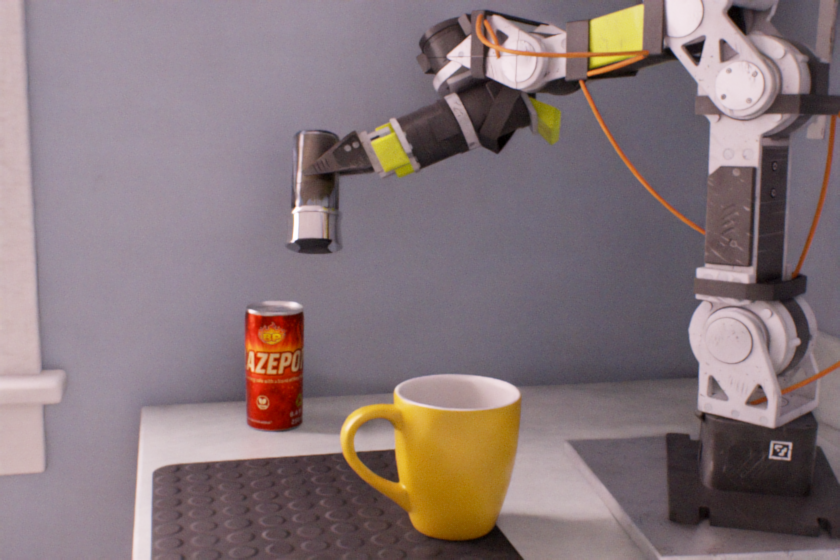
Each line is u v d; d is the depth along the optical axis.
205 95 0.969
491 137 0.890
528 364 1.115
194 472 0.812
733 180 0.731
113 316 0.987
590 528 0.728
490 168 1.059
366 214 1.034
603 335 1.132
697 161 1.121
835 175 0.990
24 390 0.925
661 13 0.741
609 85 1.076
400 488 0.699
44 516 1.007
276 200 1.007
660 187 1.115
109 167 0.959
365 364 1.065
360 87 1.007
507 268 1.086
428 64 0.941
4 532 1.000
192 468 0.820
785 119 0.707
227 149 0.984
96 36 0.934
